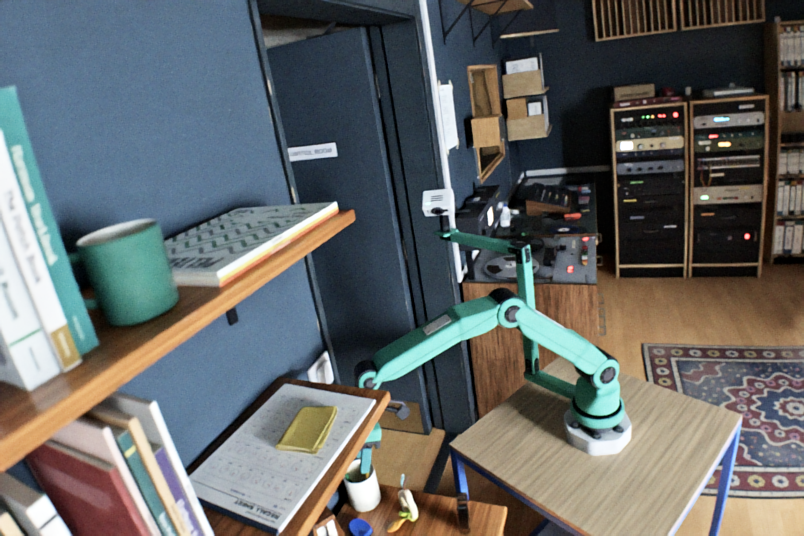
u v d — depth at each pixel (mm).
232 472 713
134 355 394
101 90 636
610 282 3724
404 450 2346
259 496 658
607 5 3600
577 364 1073
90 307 465
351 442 754
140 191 694
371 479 1101
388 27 1877
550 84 4023
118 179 660
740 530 1543
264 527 602
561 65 3941
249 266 566
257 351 923
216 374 819
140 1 696
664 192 3428
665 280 3586
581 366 1078
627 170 3468
